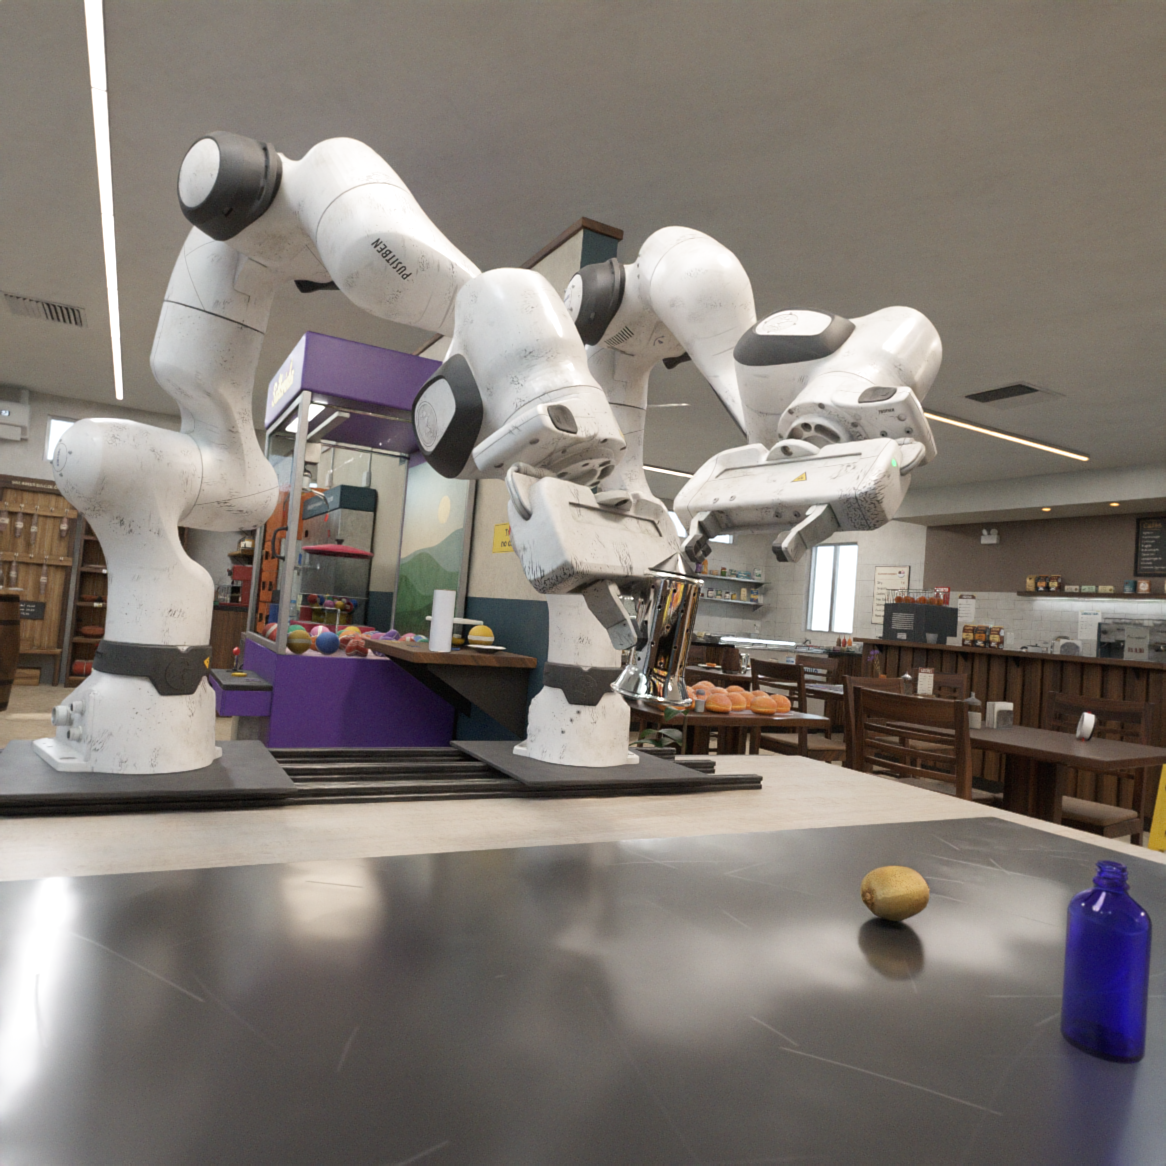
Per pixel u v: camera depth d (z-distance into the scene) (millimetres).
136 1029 439
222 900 629
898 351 712
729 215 3373
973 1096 442
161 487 911
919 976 596
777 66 2460
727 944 626
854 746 3557
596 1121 393
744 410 819
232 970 516
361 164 792
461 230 3711
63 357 6493
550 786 1079
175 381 921
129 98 2904
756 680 4835
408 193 808
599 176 3158
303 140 3080
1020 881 865
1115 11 2143
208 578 972
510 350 619
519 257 3944
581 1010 502
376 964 541
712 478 729
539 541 532
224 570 8621
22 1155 338
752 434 828
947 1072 465
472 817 941
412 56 2553
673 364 1185
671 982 551
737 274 935
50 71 2786
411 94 2745
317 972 523
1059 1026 534
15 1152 339
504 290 631
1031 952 662
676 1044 471
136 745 906
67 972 495
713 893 742
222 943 553
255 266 912
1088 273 3617
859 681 3671
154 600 921
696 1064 451
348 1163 349
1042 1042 510
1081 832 1136
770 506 646
